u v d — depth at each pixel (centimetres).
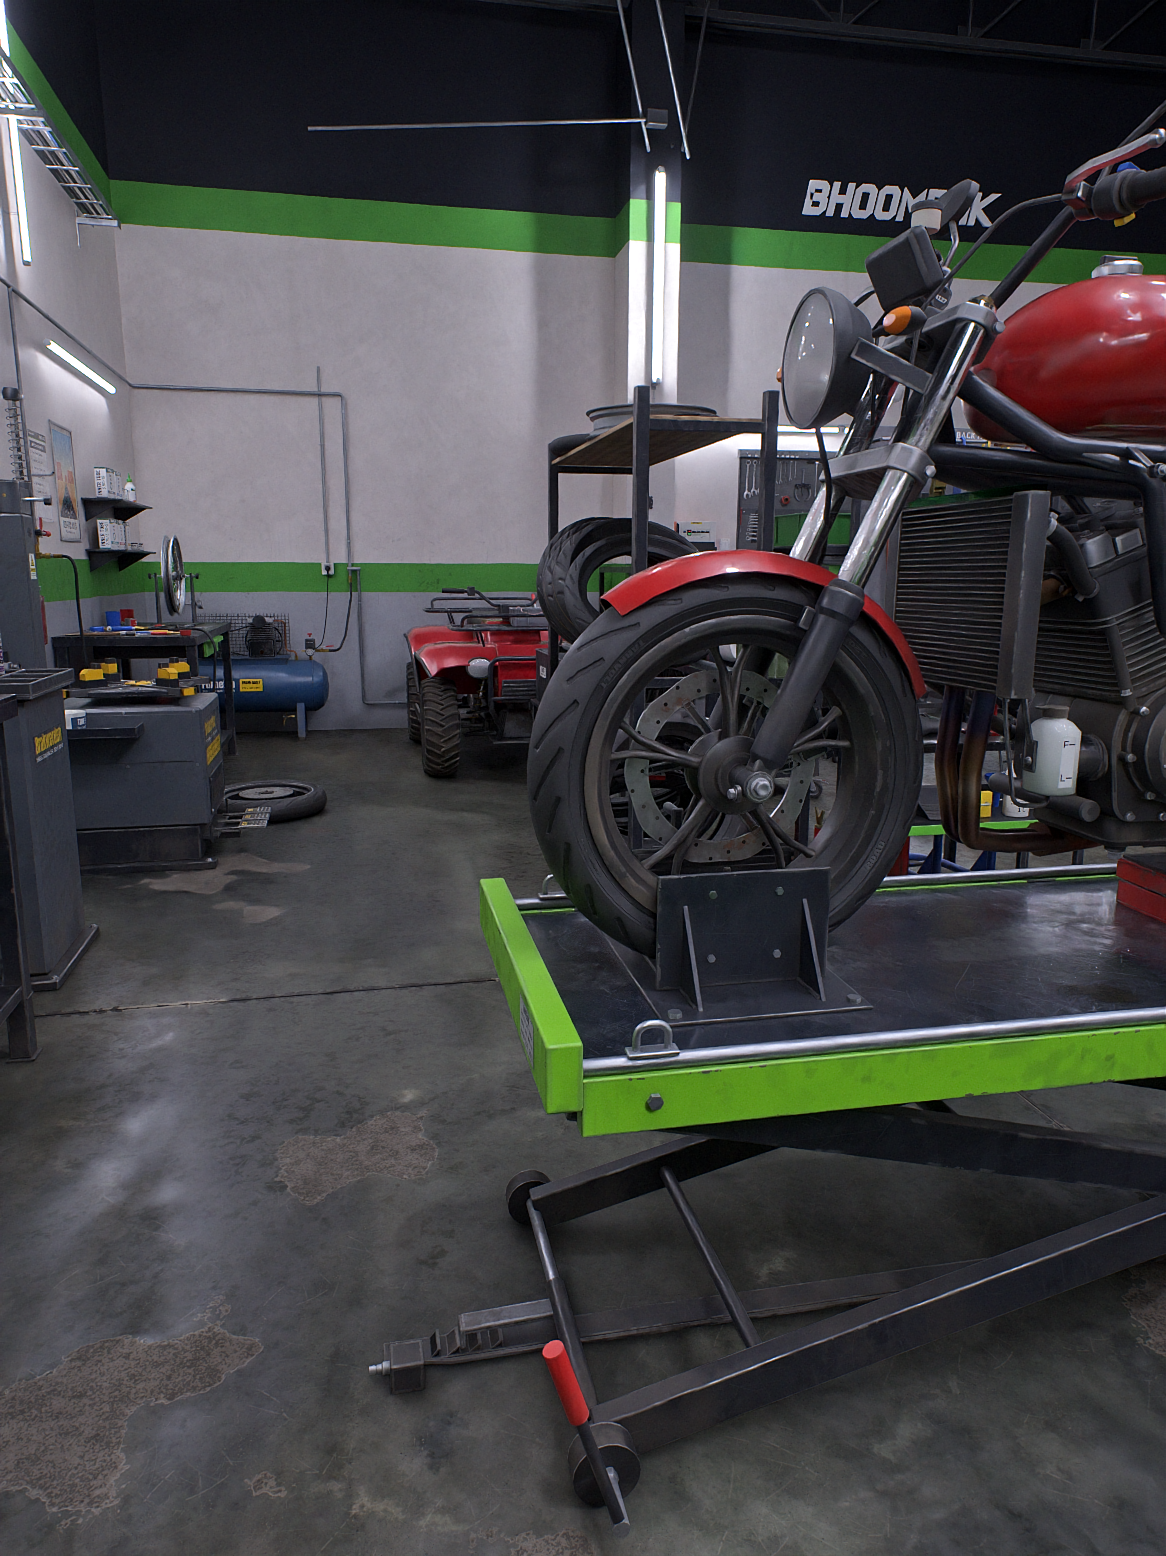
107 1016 286.6
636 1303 175.1
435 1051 265.8
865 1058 131.4
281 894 393.8
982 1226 196.1
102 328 659.8
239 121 709.0
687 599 142.0
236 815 467.4
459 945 340.7
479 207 749.3
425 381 764.4
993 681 145.3
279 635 764.3
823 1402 154.8
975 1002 148.1
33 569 421.6
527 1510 137.1
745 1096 128.9
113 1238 192.1
